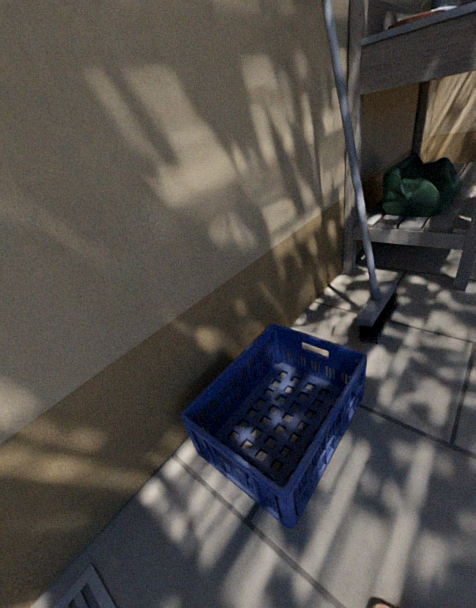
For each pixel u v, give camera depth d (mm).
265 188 809
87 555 616
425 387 804
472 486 595
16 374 448
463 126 1973
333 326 1090
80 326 506
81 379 531
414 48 858
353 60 964
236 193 725
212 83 593
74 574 592
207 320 755
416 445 682
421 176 1242
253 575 541
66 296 477
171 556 588
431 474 627
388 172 1151
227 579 543
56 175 426
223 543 590
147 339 622
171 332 670
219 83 606
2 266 403
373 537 556
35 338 456
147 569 577
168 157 557
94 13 414
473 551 515
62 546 585
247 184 748
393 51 891
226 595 525
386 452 681
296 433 746
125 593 552
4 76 359
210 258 710
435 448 669
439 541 534
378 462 666
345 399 645
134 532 636
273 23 682
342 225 1290
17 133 381
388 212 1247
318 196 1056
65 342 493
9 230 399
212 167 646
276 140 795
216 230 703
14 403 456
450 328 972
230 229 740
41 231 428
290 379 898
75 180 446
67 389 516
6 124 371
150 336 627
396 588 494
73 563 608
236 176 710
